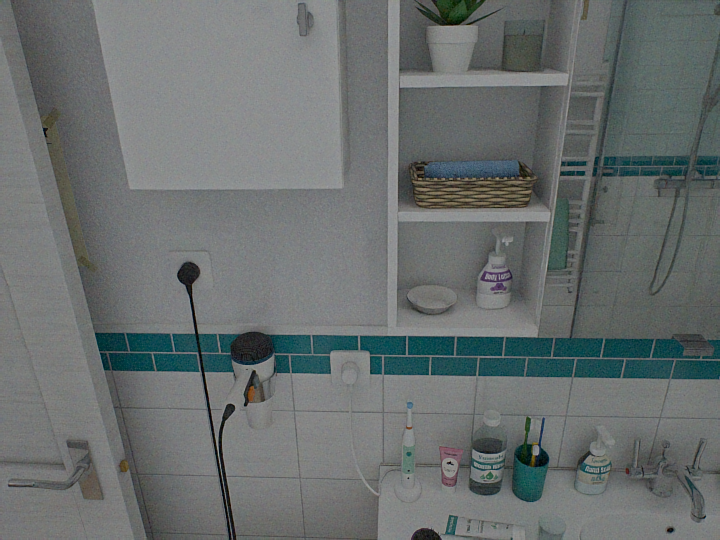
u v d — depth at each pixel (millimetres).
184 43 789
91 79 960
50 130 1000
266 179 866
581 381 1157
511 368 1152
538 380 1161
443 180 854
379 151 986
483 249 1046
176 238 1078
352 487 1314
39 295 910
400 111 949
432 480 1231
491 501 1174
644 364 1132
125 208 1057
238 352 1051
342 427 1241
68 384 984
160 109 829
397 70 780
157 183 878
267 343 1072
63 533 1152
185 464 1312
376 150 986
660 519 1144
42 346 954
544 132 899
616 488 1200
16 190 835
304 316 1136
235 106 822
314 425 1242
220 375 1199
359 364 1157
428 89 932
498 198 870
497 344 1130
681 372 1135
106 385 1022
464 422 1217
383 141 979
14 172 823
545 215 861
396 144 823
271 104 818
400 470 1254
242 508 1362
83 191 1047
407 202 918
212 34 782
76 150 1015
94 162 1022
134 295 1136
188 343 1168
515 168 891
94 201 1054
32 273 894
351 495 1325
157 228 1071
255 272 1099
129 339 1172
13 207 848
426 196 872
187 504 1366
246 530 1394
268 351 1068
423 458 1266
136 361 1195
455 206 880
